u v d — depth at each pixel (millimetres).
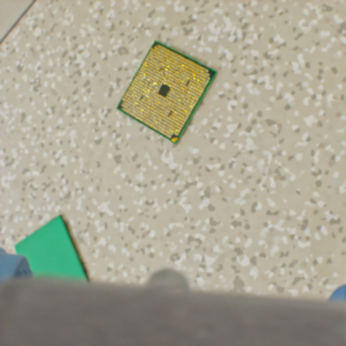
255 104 272
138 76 297
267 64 272
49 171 313
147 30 301
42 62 325
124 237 289
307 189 256
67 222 304
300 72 265
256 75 273
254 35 277
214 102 280
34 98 324
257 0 278
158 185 286
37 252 306
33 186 316
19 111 327
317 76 262
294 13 270
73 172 307
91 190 301
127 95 298
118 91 302
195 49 288
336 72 258
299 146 260
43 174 314
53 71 321
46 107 320
